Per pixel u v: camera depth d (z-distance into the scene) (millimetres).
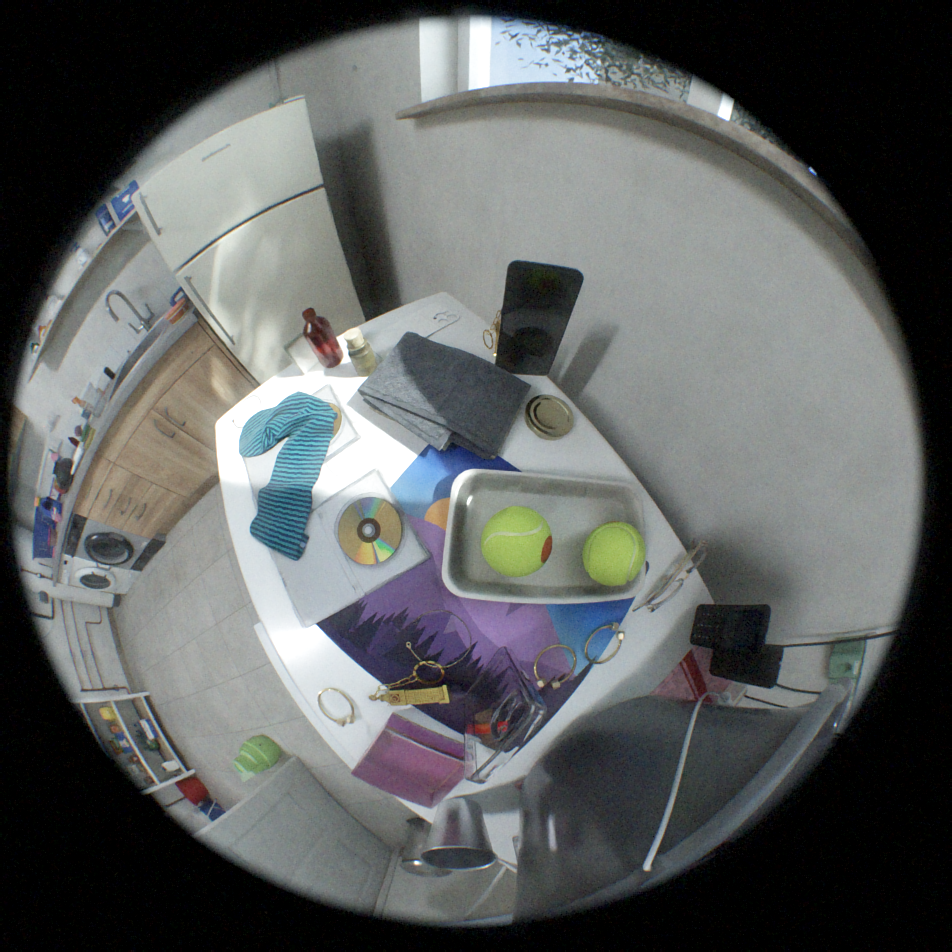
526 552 202
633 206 175
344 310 860
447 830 84
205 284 390
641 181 134
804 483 150
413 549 266
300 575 250
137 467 573
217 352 638
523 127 153
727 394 235
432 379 308
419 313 401
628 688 202
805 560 153
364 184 589
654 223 173
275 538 251
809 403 115
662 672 204
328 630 229
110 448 387
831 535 103
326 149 428
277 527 259
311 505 275
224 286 450
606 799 57
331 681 207
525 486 281
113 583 556
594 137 113
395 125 252
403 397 298
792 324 96
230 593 940
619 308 321
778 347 130
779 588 208
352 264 1148
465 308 411
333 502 282
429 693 194
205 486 1091
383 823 441
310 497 273
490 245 447
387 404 299
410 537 270
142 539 770
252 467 298
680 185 100
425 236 599
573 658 220
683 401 314
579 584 251
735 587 321
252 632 879
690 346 253
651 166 104
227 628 863
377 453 307
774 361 144
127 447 479
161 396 534
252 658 823
